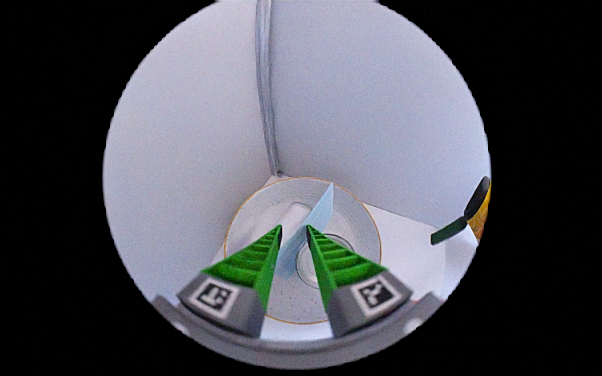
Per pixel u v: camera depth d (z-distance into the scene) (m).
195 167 0.118
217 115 0.123
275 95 0.186
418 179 0.160
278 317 0.066
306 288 0.143
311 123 0.206
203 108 0.096
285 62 0.127
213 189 0.163
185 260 0.098
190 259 0.111
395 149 0.157
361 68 0.094
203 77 0.069
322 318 0.065
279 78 0.155
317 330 0.072
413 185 0.177
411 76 0.055
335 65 0.107
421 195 0.176
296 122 0.218
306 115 0.198
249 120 0.191
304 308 0.094
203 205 0.146
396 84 0.082
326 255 0.063
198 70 0.056
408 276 0.118
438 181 0.122
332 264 0.052
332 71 0.117
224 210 0.202
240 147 0.198
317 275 0.059
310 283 0.089
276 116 0.224
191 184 0.117
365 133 0.171
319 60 0.109
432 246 0.145
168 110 0.051
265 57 0.116
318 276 0.056
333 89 0.141
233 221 0.165
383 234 0.229
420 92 0.063
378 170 0.209
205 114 0.103
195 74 0.056
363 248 0.167
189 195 0.116
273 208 0.247
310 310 0.088
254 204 0.210
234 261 0.051
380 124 0.145
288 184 0.239
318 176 0.310
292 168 0.332
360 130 0.172
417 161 0.140
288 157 0.305
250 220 0.206
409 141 0.130
